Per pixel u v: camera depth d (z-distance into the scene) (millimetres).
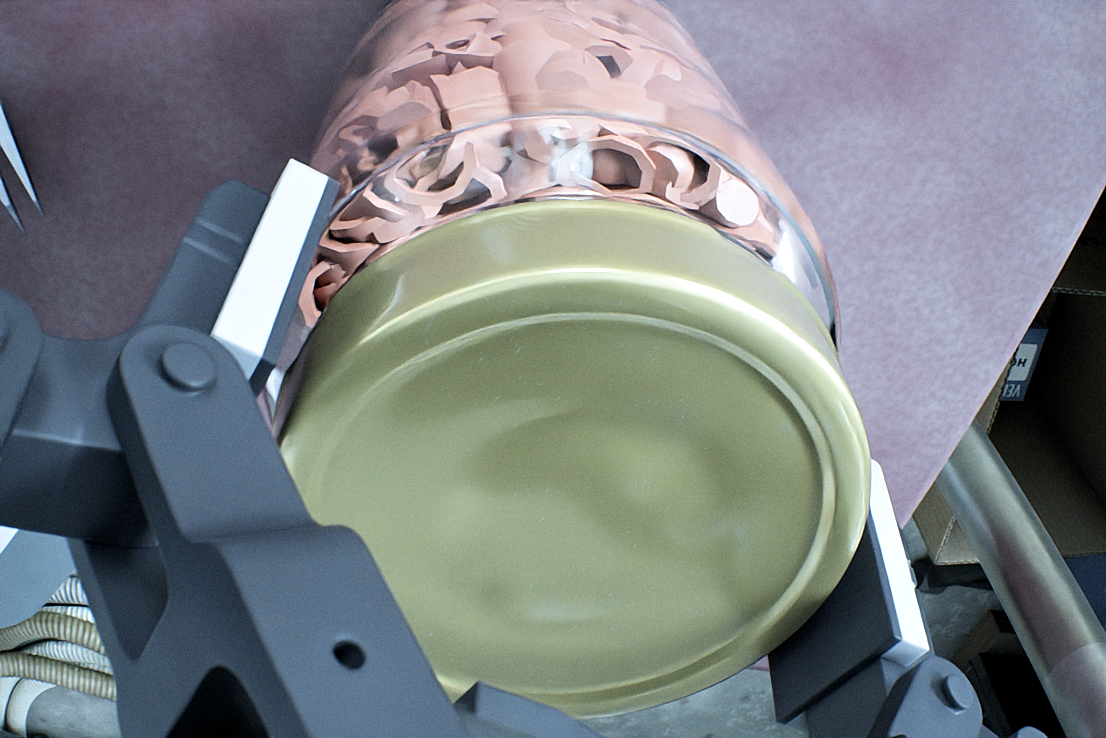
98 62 210
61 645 1168
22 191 226
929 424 285
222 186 116
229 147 226
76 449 82
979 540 331
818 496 122
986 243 253
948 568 1161
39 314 245
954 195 245
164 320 97
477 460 115
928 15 218
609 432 114
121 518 91
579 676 137
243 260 108
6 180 223
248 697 83
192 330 91
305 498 115
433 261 108
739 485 120
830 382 111
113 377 85
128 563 94
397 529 120
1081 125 235
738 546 125
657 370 110
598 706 139
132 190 229
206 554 73
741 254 116
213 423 86
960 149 237
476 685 85
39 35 204
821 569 127
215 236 110
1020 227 251
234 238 112
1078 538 872
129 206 231
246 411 89
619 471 117
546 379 109
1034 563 306
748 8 216
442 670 135
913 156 238
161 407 83
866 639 126
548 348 107
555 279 102
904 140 236
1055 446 989
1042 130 235
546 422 113
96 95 215
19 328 80
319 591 74
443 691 74
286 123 224
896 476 295
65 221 231
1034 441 993
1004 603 312
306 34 212
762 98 228
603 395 111
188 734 84
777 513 123
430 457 114
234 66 215
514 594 127
